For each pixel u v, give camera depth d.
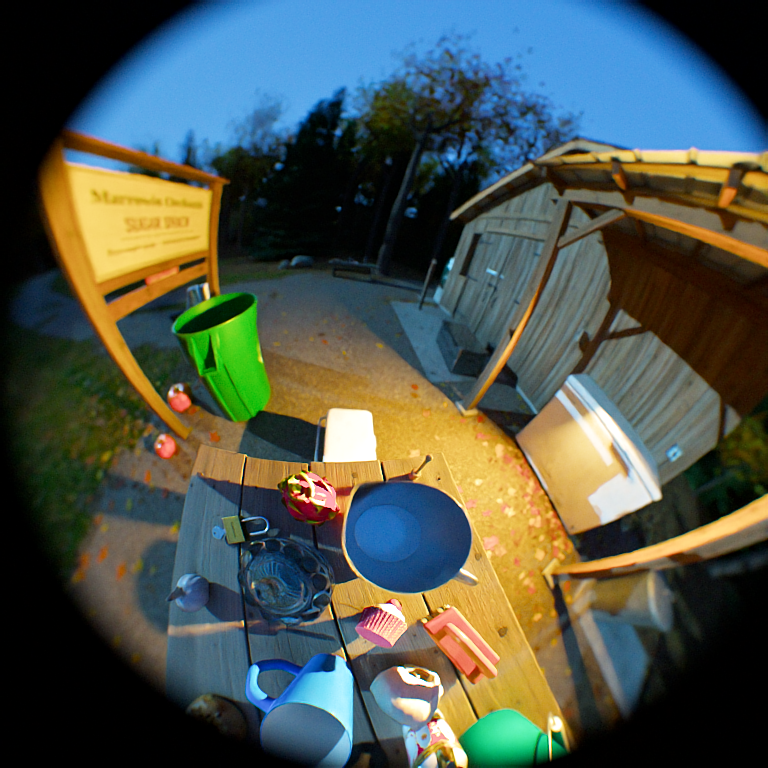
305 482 0.165
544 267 0.846
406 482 0.166
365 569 0.092
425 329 2.909
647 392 0.605
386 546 0.180
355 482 0.271
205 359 0.467
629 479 0.364
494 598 0.088
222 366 0.553
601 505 0.466
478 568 0.153
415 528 0.220
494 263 2.569
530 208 1.641
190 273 0.440
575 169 0.309
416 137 2.606
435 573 0.095
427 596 0.102
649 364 0.606
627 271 0.707
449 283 3.910
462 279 3.415
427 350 2.368
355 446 0.756
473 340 2.202
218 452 0.173
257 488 0.174
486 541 0.651
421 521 0.224
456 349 2.006
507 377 2.391
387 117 2.105
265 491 0.179
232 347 0.593
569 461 0.863
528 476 1.115
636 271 0.611
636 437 0.550
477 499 0.921
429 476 0.323
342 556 0.143
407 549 0.182
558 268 1.518
